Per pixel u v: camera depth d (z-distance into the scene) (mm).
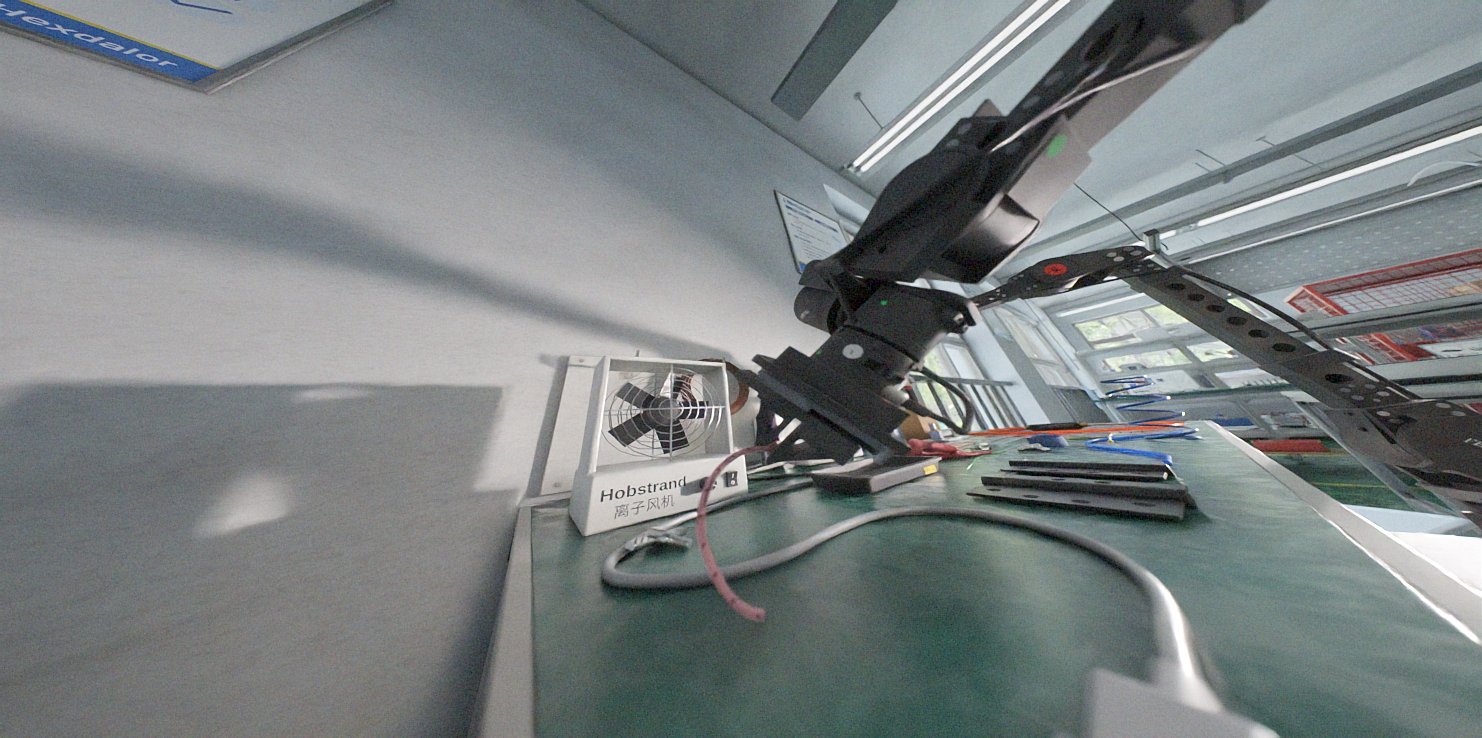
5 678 208
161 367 302
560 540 232
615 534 235
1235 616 96
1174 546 143
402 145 553
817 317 221
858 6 1196
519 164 678
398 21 695
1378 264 1187
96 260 313
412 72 645
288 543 292
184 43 445
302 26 557
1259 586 109
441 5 804
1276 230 1507
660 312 685
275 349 348
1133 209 2646
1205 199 3027
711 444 405
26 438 251
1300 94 2008
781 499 302
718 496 308
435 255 490
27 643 217
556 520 296
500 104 739
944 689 79
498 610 309
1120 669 81
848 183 2346
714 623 115
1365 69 1881
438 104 640
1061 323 5776
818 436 156
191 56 442
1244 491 210
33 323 277
